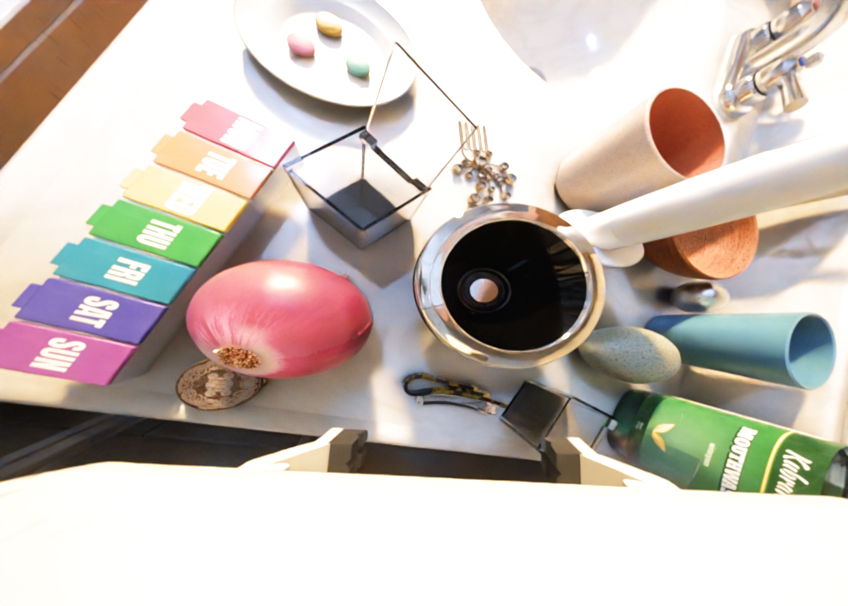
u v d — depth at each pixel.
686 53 0.326
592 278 0.157
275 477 0.062
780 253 0.266
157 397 0.138
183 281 0.123
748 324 0.192
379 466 0.247
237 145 0.131
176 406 0.140
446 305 0.128
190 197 0.124
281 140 0.137
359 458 0.104
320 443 0.095
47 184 0.126
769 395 0.229
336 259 0.169
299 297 0.100
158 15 0.140
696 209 0.126
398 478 0.063
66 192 0.129
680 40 0.339
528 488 0.060
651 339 0.191
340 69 0.168
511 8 0.372
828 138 0.092
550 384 0.223
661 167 0.158
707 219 0.127
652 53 0.367
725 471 0.165
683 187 0.130
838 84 0.289
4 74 0.174
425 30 0.192
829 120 0.281
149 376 0.138
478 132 0.205
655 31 0.366
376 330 0.176
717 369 0.213
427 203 0.190
